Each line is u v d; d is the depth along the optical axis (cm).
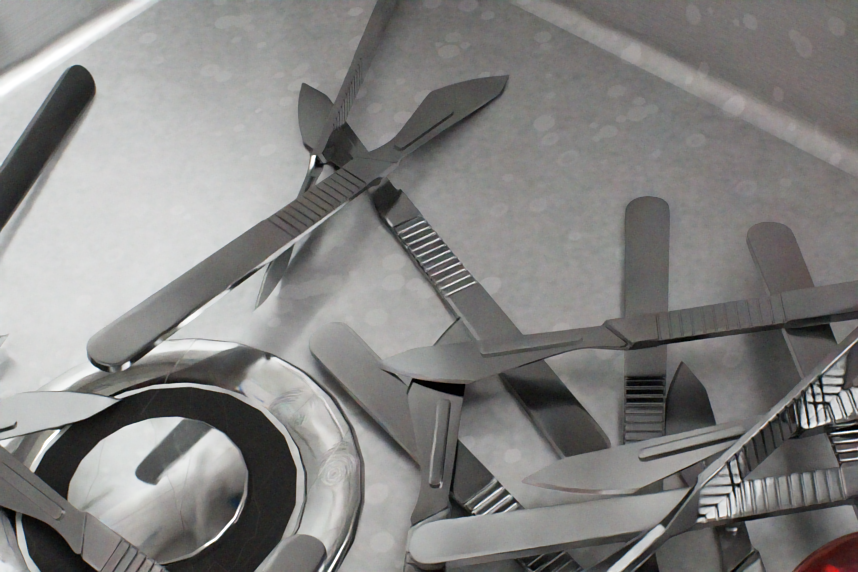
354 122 43.2
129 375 37.4
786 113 41.6
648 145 41.7
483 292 38.2
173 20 47.0
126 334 35.2
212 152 42.8
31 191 42.3
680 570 32.8
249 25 46.6
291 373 37.0
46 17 45.6
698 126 42.1
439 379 35.7
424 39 45.5
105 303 39.2
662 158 41.3
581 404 35.6
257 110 43.9
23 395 37.1
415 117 42.2
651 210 39.7
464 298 38.1
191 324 38.5
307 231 38.6
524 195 40.8
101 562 33.2
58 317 39.0
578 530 31.8
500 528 32.4
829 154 40.9
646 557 30.5
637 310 37.3
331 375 36.7
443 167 41.7
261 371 37.2
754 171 40.8
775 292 35.6
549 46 44.9
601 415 35.7
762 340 36.9
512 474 34.8
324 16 46.6
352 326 38.1
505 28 45.6
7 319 39.1
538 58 44.5
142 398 37.0
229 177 42.1
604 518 31.8
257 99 44.2
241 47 45.9
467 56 44.8
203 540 33.8
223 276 36.9
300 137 43.0
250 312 38.7
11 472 35.0
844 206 39.7
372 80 44.4
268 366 37.2
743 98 42.4
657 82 43.5
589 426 35.2
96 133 43.7
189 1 47.6
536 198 40.7
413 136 41.5
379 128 43.0
